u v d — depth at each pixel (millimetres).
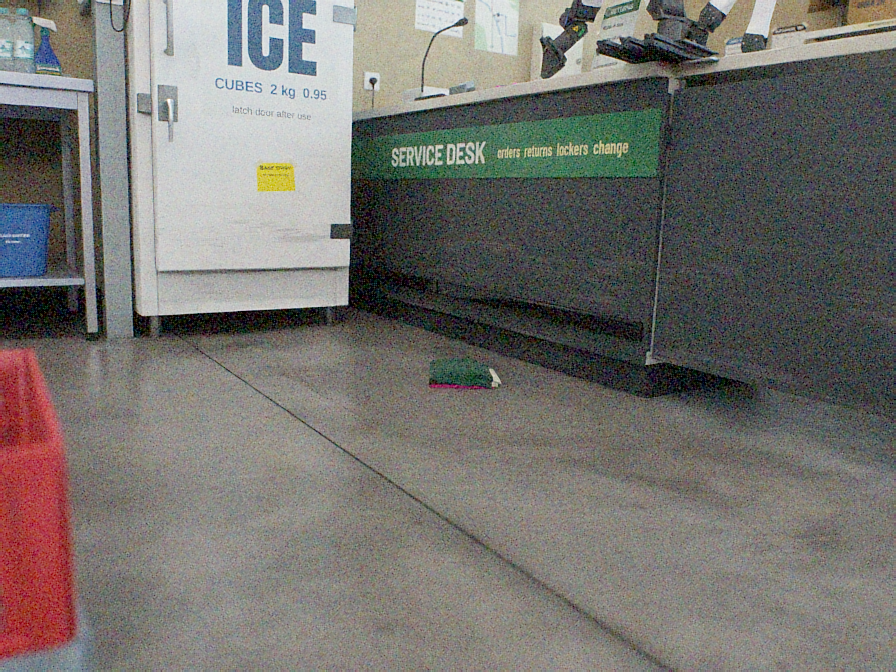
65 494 565
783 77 1652
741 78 1888
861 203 1528
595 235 2152
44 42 2708
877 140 1490
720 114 1798
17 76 2294
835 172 1569
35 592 558
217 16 2491
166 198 2501
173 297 2630
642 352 2034
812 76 1595
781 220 1683
